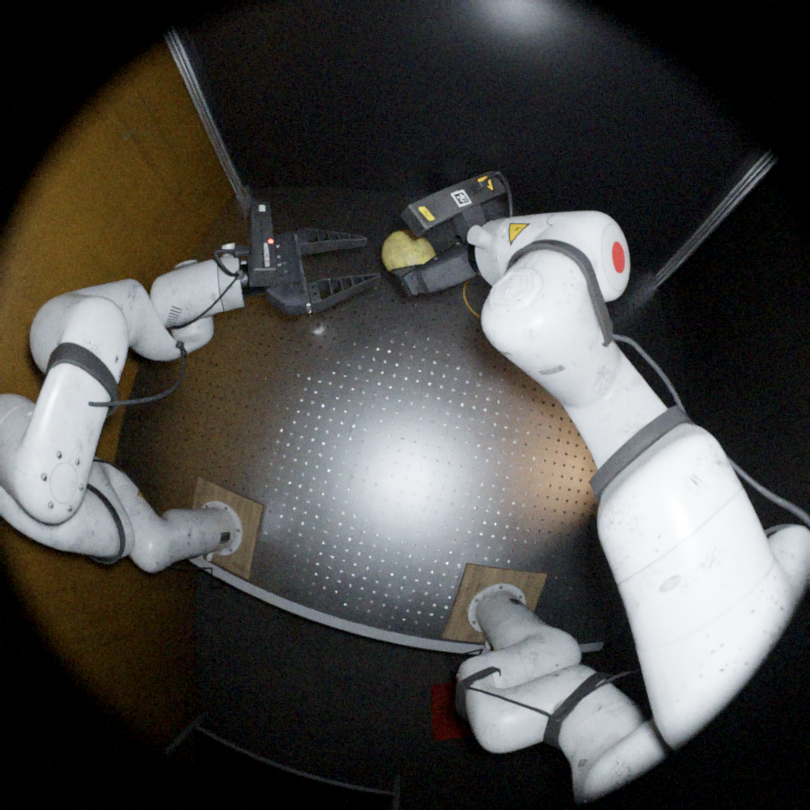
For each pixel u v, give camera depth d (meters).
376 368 0.711
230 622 1.156
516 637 0.374
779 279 0.599
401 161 0.723
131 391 0.697
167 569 0.977
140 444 0.660
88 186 0.322
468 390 0.700
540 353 0.191
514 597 0.528
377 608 0.584
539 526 0.627
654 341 0.741
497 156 0.629
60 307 0.132
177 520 0.416
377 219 0.821
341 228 0.814
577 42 0.227
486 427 0.680
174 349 0.345
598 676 0.190
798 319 0.513
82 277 0.435
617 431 0.212
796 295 0.507
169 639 0.877
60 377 0.121
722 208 0.378
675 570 0.078
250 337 0.731
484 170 0.689
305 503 0.639
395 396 0.696
